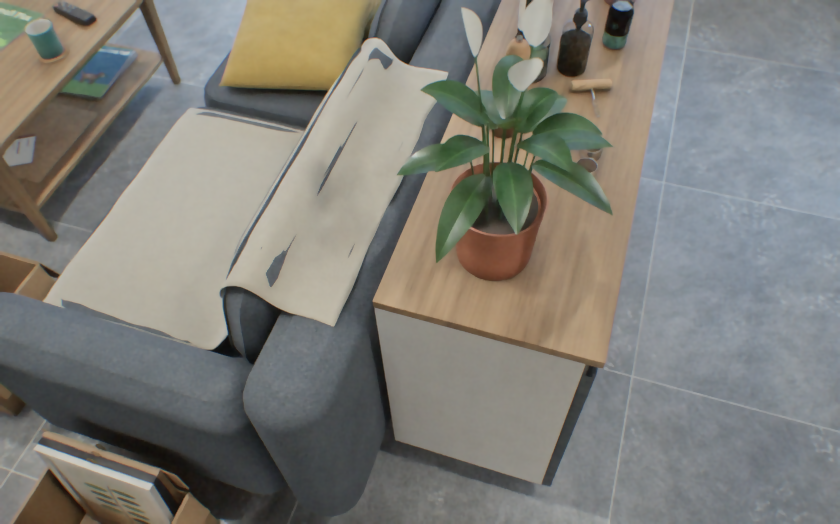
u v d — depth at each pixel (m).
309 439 1.225
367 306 1.315
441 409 1.518
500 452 1.611
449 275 1.244
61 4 2.340
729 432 1.887
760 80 2.720
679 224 2.312
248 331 1.346
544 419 1.390
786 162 2.462
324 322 1.263
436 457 1.869
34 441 1.929
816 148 2.497
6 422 1.964
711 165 2.464
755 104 2.641
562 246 1.275
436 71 1.665
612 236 1.285
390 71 1.617
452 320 1.189
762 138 2.534
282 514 1.792
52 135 2.443
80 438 1.930
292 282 1.303
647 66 1.565
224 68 2.180
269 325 1.350
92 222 2.390
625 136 1.437
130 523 1.726
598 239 1.282
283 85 2.036
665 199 2.377
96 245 1.775
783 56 2.801
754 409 1.924
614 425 1.908
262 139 1.978
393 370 1.433
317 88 2.039
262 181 1.869
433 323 1.210
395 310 1.216
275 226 1.307
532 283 1.229
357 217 1.406
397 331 1.287
